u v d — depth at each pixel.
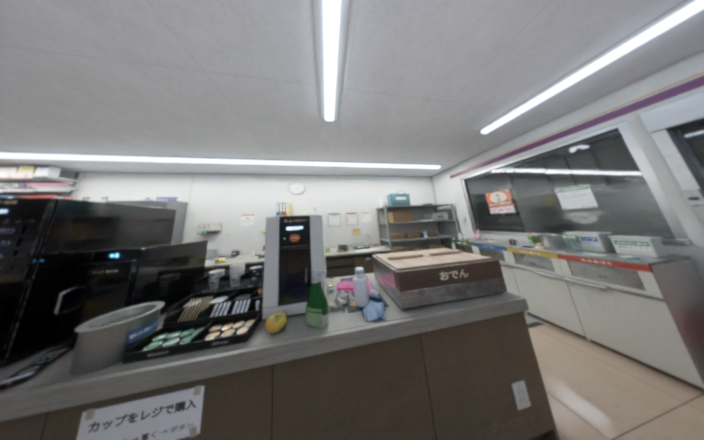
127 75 0.924
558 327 1.302
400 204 2.751
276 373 0.515
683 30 0.832
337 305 0.726
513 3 0.693
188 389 0.468
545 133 1.629
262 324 0.626
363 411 0.536
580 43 0.871
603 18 0.763
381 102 1.230
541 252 1.363
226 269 1.804
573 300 1.197
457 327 0.661
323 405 0.519
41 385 0.413
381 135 1.700
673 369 0.856
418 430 0.553
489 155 2.190
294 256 0.875
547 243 1.487
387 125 1.528
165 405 0.451
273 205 2.658
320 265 0.731
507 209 2.040
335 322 0.616
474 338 0.664
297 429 0.494
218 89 1.046
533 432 0.623
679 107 0.997
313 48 0.831
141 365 0.460
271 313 0.653
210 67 0.902
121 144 1.627
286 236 0.732
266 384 0.504
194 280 0.912
